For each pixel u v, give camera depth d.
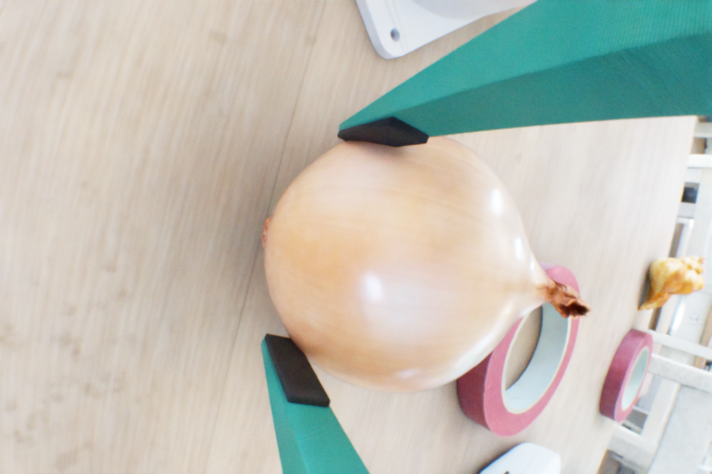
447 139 0.100
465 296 0.081
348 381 0.097
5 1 0.074
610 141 0.288
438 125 0.070
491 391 0.204
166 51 0.101
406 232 0.078
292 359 0.094
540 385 0.253
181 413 0.123
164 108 0.104
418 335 0.081
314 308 0.086
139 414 0.115
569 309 0.090
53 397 0.099
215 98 0.112
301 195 0.091
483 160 0.100
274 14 0.117
